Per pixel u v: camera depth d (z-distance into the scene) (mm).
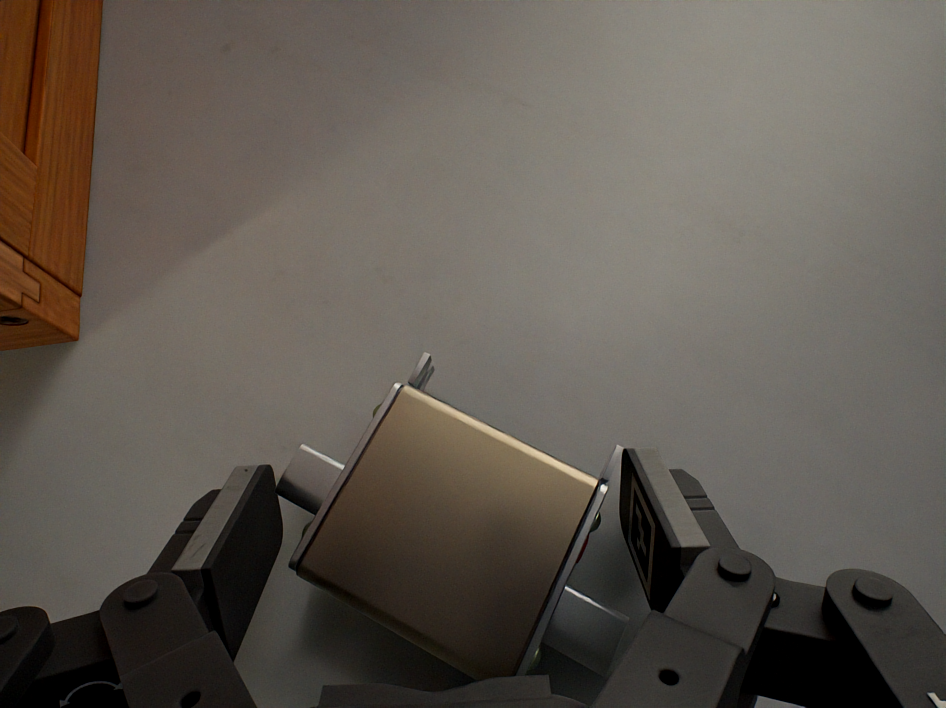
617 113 200
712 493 159
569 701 86
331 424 168
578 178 192
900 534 155
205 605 114
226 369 174
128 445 168
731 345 172
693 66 205
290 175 196
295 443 167
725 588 101
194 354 176
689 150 194
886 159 191
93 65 207
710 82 203
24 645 97
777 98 200
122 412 171
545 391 170
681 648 85
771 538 155
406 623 124
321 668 148
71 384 174
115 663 93
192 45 214
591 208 188
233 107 205
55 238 171
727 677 80
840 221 184
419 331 177
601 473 150
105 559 158
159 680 83
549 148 196
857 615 95
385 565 128
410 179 194
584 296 179
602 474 145
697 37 209
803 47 206
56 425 170
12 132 164
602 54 208
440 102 203
